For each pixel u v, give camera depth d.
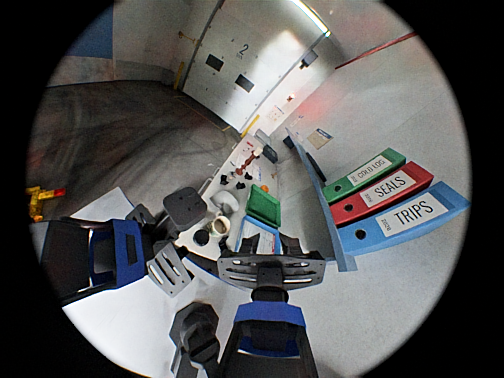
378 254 0.214
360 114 0.597
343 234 0.223
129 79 1.328
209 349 0.112
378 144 0.397
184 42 1.574
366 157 0.452
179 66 2.106
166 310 0.191
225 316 0.281
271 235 0.665
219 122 3.014
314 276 0.090
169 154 1.385
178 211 0.100
